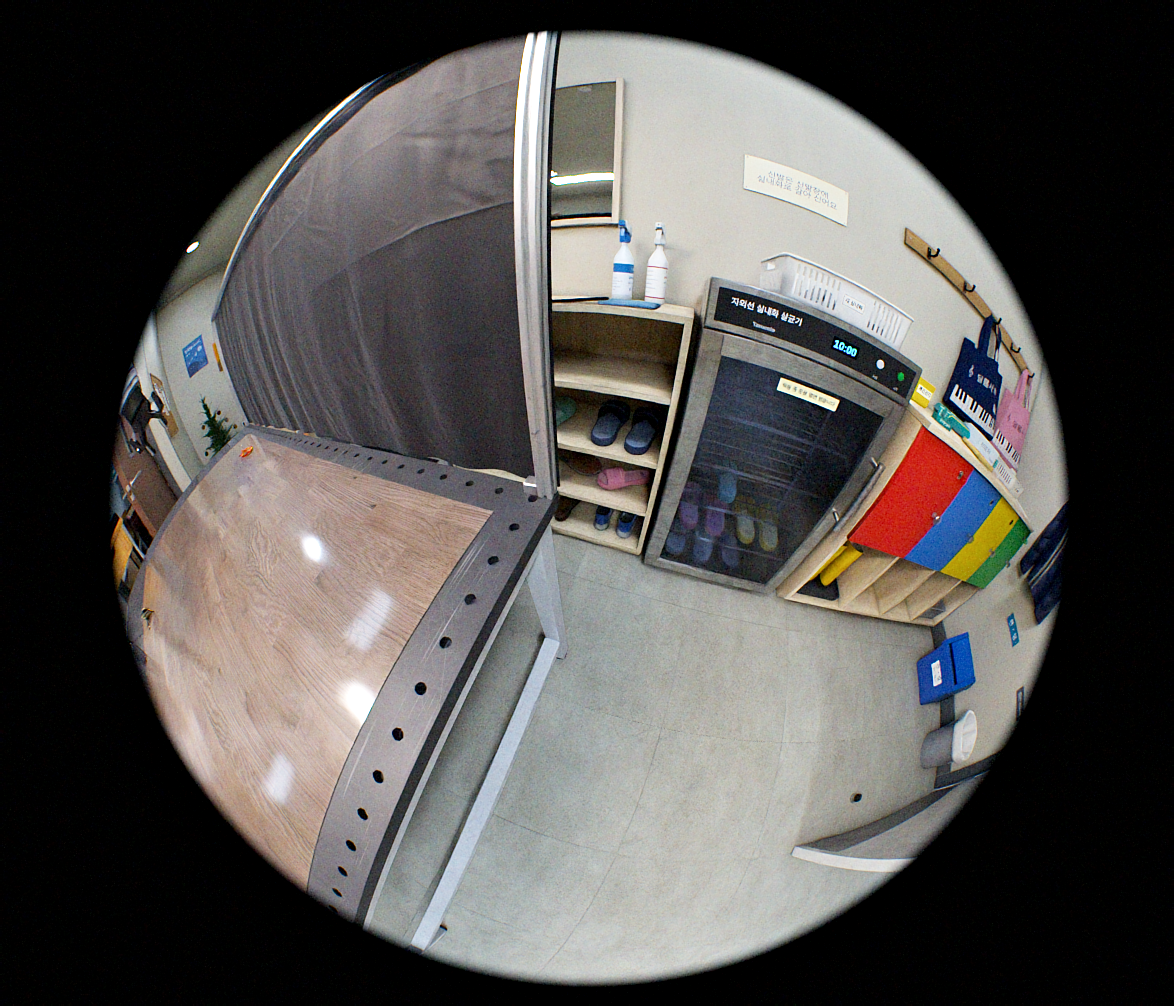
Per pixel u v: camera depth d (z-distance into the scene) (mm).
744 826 404
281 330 286
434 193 132
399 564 274
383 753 138
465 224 164
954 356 316
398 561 277
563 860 372
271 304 241
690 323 506
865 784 349
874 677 667
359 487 365
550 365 256
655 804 511
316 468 405
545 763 609
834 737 550
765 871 235
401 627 224
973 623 403
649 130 300
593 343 900
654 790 545
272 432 574
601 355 906
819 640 842
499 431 343
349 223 144
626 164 422
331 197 105
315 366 341
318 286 216
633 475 1053
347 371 332
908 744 370
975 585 407
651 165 408
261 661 150
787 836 323
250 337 320
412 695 182
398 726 159
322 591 235
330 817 67
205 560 207
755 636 890
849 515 554
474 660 231
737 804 470
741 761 578
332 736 131
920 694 503
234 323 282
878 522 546
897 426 399
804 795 426
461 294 221
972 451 292
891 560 619
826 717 617
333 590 239
